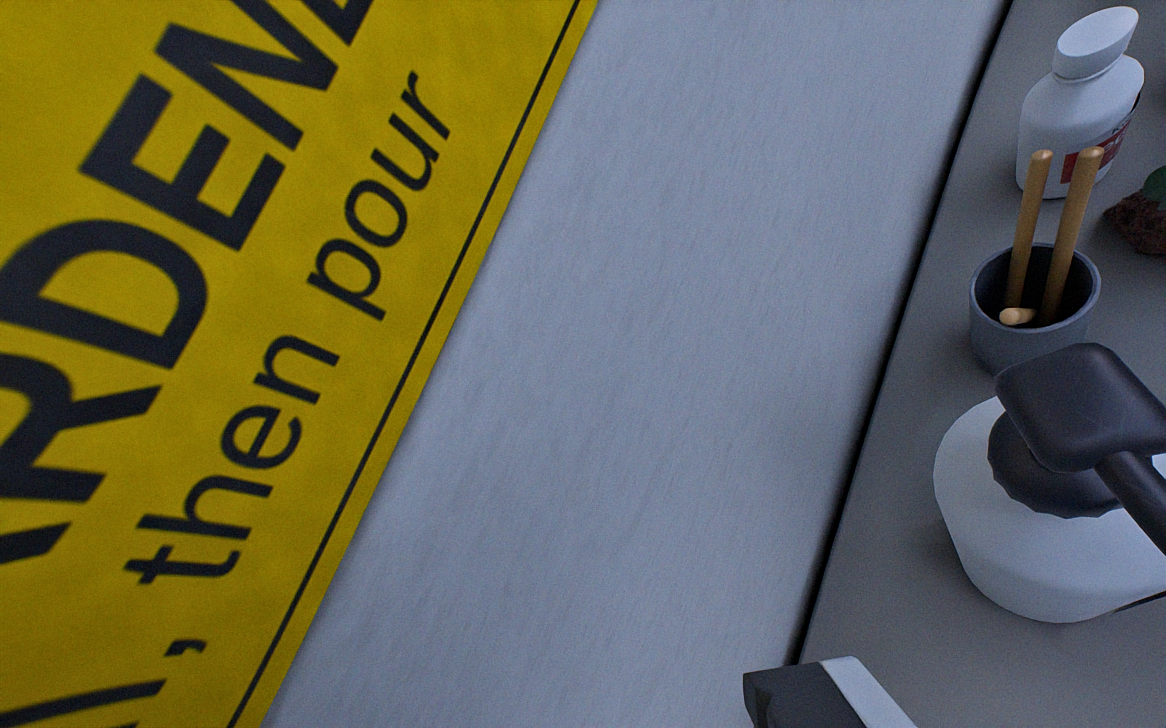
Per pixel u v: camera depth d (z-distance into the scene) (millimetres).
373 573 152
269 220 113
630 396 228
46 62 91
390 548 154
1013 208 494
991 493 225
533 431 188
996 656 401
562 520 210
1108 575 217
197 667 120
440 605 172
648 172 209
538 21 154
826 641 446
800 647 501
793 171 305
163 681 116
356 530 146
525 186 166
